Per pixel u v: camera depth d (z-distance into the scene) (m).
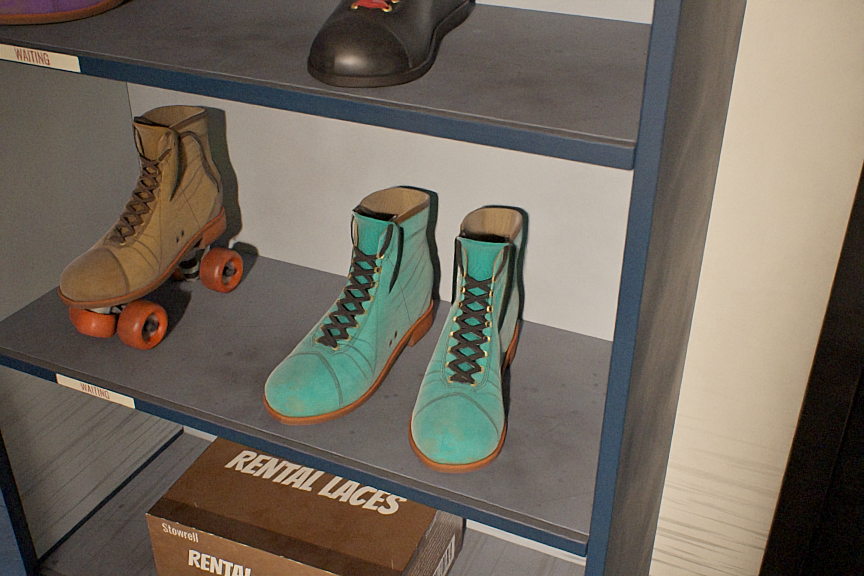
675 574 1.273
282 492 1.215
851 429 1.054
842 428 1.056
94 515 1.399
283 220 1.261
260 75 0.784
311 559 1.117
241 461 1.266
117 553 1.334
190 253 1.176
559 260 1.110
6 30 0.894
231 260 1.214
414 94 0.746
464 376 0.962
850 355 1.012
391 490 0.921
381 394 1.034
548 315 1.152
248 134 1.218
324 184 1.204
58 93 1.161
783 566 1.179
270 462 1.265
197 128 1.116
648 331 0.777
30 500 1.272
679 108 0.675
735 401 1.110
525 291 1.150
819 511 1.120
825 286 0.999
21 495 1.254
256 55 0.832
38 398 1.244
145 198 1.096
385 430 0.981
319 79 0.755
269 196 1.252
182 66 0.803
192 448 1.532
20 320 1.157
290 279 1.250
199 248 1.185
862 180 0.923
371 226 1.018
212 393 1.033
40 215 1.177
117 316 1.100
